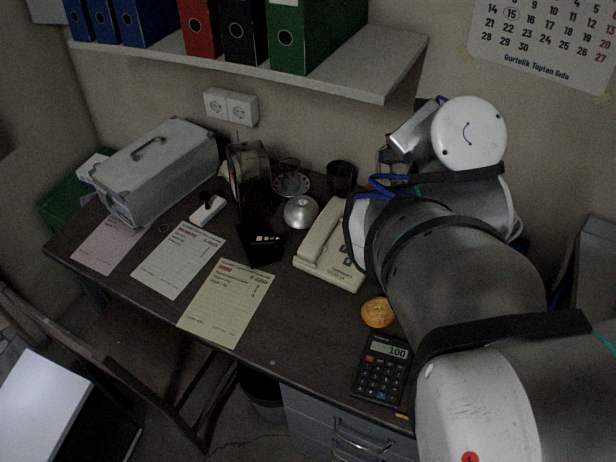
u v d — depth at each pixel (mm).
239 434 1470
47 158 1489
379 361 851
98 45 884
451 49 848
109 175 1085
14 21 1148
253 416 1517
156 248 1084
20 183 1405
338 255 1022
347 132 1129
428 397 197
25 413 1042
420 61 900
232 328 928
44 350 1676
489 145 494
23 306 861
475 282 255
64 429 1024
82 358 1220
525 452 150
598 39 680
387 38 834
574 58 730
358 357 879
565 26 698
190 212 1170
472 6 763
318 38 709
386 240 396
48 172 1515
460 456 157
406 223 383
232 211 1170
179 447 1430
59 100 1450
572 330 194
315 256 999
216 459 1405
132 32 815
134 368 1172
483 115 492
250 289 997
